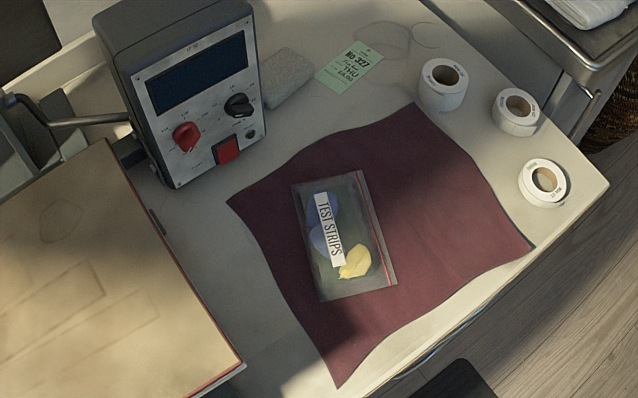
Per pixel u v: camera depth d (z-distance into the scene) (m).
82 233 0.465
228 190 0.641
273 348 0.552
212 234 0.613
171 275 0.449
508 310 1.412
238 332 0.560
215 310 0.570
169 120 0.517
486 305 0.677
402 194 0.641
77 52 0.690
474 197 0.641
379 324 0.566
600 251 1.499
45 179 0.492
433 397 1.294
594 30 0.664
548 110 0.788
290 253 0.603
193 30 0.453
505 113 0.675
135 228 0.469
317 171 0.653
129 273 0.448
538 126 0.699
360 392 0.532
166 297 0.439
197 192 0.638
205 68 0.490
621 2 0.655
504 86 0.730
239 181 0.647
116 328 0.424
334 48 0.754
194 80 0.493
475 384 1.309
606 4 0.643
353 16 0.788
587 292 1.435
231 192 0.639
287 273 0.591
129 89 0.453
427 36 0.772
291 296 0.579
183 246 0.605
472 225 0.623
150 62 0.442
